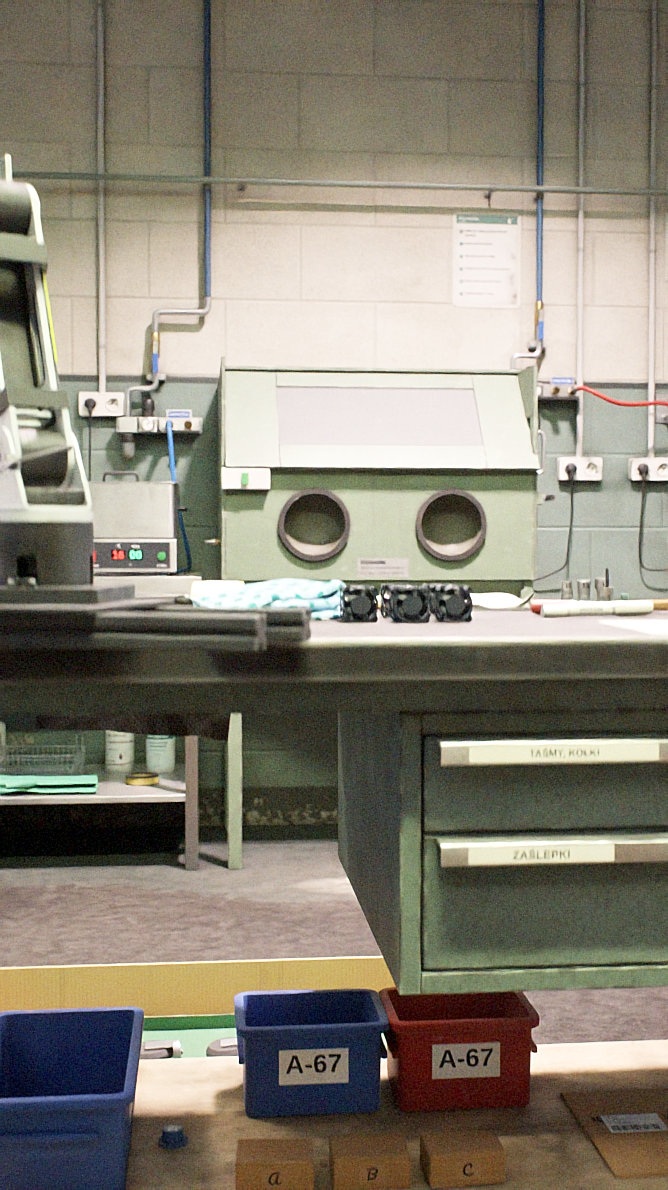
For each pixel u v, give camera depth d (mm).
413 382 4059
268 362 4441
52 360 1291
